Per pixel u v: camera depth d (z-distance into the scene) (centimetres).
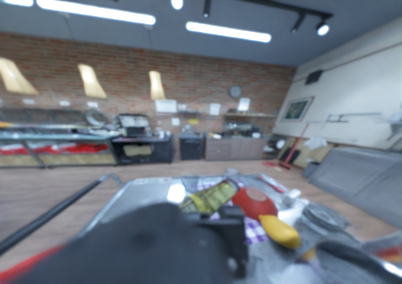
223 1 100.4
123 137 197.7
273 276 21.7
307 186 155.5
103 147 201.3
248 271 22.3
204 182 54.2
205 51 173.1
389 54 117.0
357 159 115.3
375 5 100.2
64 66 168.3
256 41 148.7
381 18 112.2
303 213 33.8
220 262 7.4
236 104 233.5
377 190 103.0
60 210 27.6
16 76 132.9
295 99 219.1
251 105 238.9
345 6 101.8
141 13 113.2
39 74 169.5
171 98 211.0
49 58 161.8
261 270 22.5
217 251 8.1
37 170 180.0
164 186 45.5
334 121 159.7
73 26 132.6
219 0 99.7
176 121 235.5
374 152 121.2
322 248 19.5
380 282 15.8
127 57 172.4
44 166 185.6
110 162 196.0
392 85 115.6
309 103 192.5
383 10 104.4
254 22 120.6
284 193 47.4
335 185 132.7
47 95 183.9
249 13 110.8
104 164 210.7
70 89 184.0
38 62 162.4
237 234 10.2
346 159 122.8
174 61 182.5
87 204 112.1
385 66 119.5
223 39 146.8
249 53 175.0
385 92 119.7
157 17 117.9
